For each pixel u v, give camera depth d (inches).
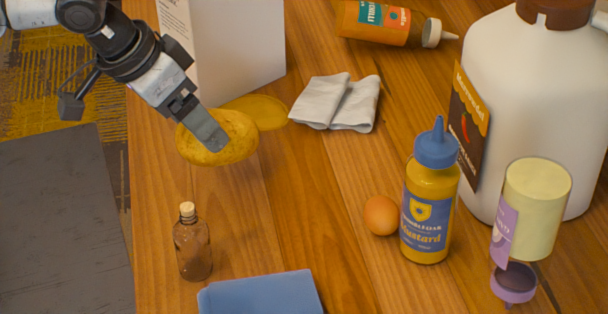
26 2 30.35
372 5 46.58
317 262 35.41
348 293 34.01
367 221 35.88
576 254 35.36
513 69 31.87
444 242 34.18
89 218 42.86
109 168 94.60
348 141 41.80
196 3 39.65
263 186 39.31
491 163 34.51
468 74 34.72
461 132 36.51
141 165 40.77
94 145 47.59
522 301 31.56
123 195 90.94
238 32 42.44
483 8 51.15
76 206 43.60
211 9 40.46
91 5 30.31
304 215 37.69
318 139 41.99
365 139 41.89
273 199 38.58
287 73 46.74
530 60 31.66
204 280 34.78
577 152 33.86
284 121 43.25
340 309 33.37
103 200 43.91
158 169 40.50
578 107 32.18
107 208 43.41
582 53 31.70
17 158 46.86
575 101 31.93
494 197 35.46
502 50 32.53
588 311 32.95
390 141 41.71
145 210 38.23
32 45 115.96
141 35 32.75
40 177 45.51
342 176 39.72
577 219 37.01
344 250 35.91
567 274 34.50
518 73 31.73
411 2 52.65
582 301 33.35
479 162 34.76
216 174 40.09
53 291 39.03
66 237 41.82
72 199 44.04
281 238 36.58
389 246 36.03
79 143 47.78
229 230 37.06
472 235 36.41
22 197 44.27
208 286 34.52
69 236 41.87
